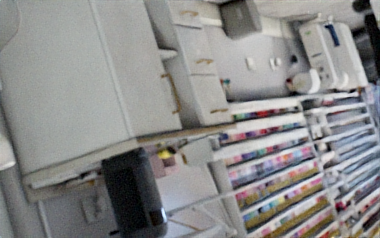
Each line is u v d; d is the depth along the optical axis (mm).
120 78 2977
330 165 7262
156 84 3250
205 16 5487
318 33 7489
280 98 6532
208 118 3640
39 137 3011
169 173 3724
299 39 7801
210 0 5578
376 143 9321
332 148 7309
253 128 5445
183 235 3762
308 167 6328
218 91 3878
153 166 3713
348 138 8287
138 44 3224
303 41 7519
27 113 3031
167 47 3659
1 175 2986
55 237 3086
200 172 4555
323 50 7465
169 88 3356
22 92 3042
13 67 3060
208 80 3805
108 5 3095
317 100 7376
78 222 3264
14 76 3056
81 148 2965
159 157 3485
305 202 5901
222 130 3718
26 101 3036
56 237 3092
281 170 5899
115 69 2965
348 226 6780
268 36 6842
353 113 8946
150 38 3353
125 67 3046
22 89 3043
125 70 3037
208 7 5600
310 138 6651
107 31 3011
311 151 6577
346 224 6719
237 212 4656
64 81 3002
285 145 6008
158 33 3675
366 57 10050
